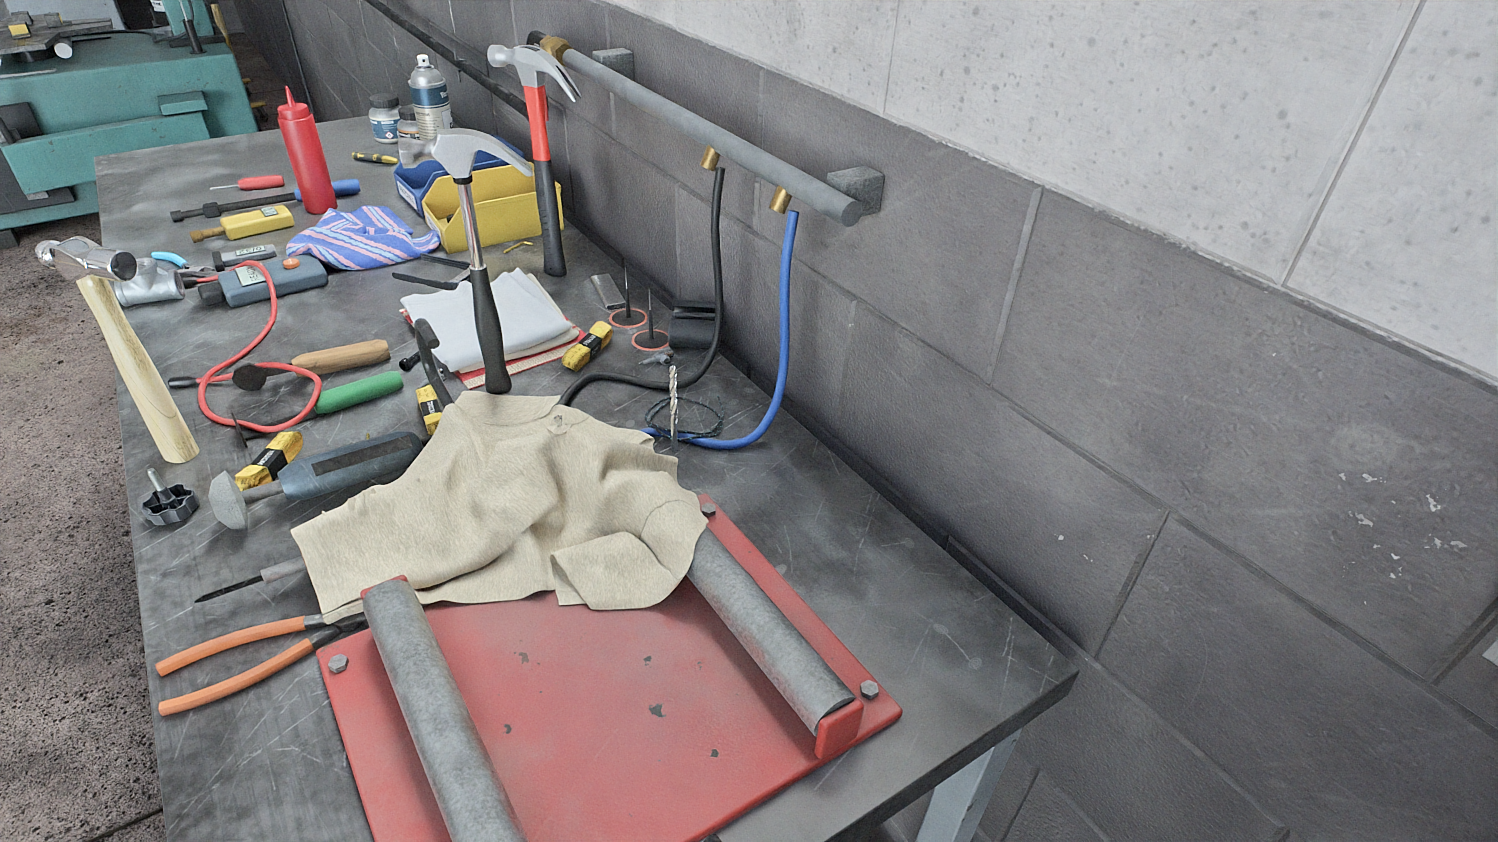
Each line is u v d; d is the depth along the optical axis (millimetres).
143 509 817
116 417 2346
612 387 1042
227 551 803
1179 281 582
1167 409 625
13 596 1827
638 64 1138
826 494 898
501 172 1423
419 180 1514
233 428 953
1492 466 460
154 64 3100
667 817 600
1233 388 575
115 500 2080
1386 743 565
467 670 692
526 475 794
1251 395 566
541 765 628
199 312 1155
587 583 756
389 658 642
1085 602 766
